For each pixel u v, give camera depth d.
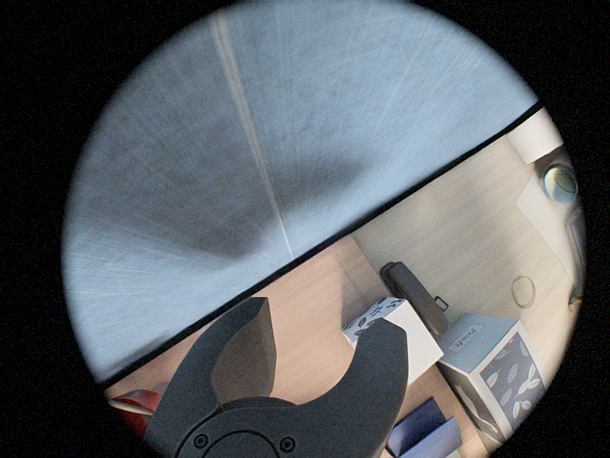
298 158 0.092
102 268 0.072
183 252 0.105
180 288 0.152
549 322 0.447
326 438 0.067
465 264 0.445
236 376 0.112
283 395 0.355
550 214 0.488
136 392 0.259
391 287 0.415
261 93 0.051
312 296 0.383
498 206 0.473
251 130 0.061
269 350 0.151
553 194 0.483
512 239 0.465
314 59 0.050
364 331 0.116
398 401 0.079
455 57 0.082
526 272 0.458
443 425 0.299
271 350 0.158
